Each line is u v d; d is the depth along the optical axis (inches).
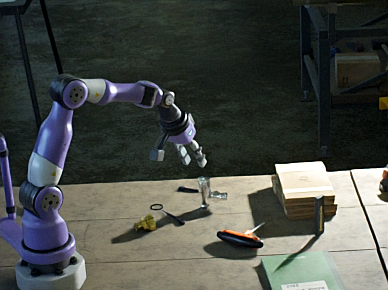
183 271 84.86
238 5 283.13
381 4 185.10
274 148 186.57
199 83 222.75
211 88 219.27
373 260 84.75
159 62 238.26
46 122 79.76
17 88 226.08
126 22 272.58
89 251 88.96
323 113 178.21
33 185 80.27
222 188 99.87
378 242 87.65
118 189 100.89
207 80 224.36
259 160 181.80
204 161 91.39
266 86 218.66
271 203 96.15
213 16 273.65
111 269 85.77
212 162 182.07
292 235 89.81
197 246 88.86
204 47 247.56
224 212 94.90
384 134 189.98
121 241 90.44
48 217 80.41
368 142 186.81
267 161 181.20
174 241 89.95
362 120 197.24
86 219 94.97
